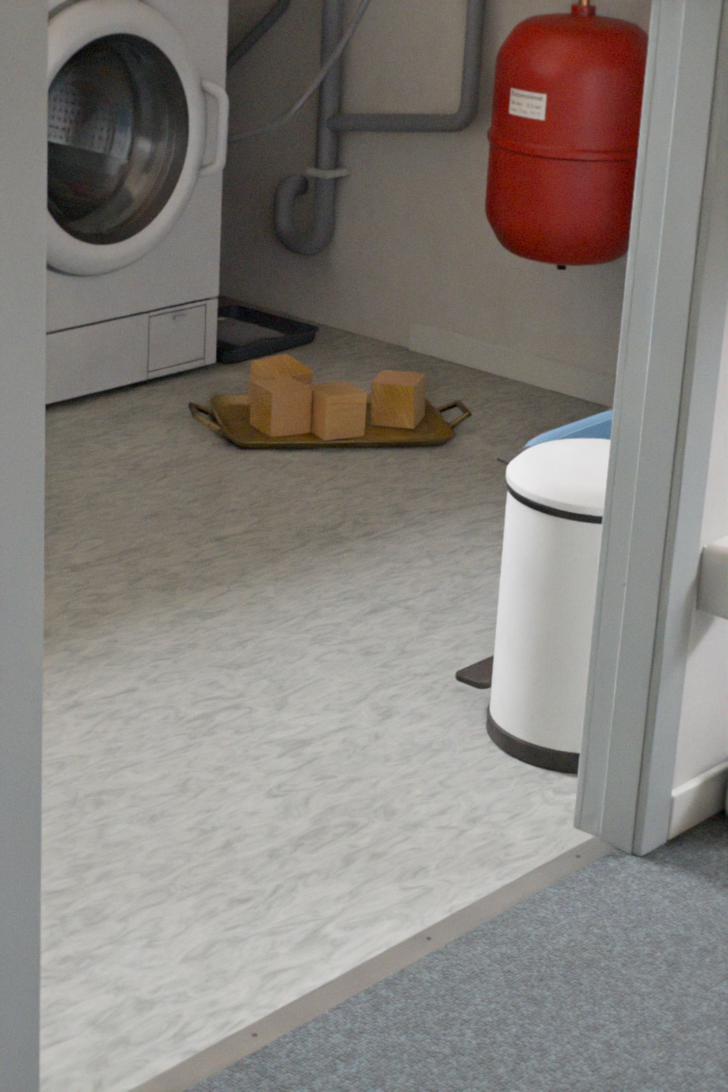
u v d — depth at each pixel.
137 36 3.728
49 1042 2.098
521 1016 2.183
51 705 2.777
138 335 3.973
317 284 4.477
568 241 3.699
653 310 2.319
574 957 2.291
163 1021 2.141
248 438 3.782
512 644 2.681
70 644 2.953
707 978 2.267
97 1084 2.040
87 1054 2.083
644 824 2.483
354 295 4.420
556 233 3.693
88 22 3.633
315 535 3.379
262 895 2.373
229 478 3.598
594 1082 2.086
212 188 4.011
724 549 2.430
